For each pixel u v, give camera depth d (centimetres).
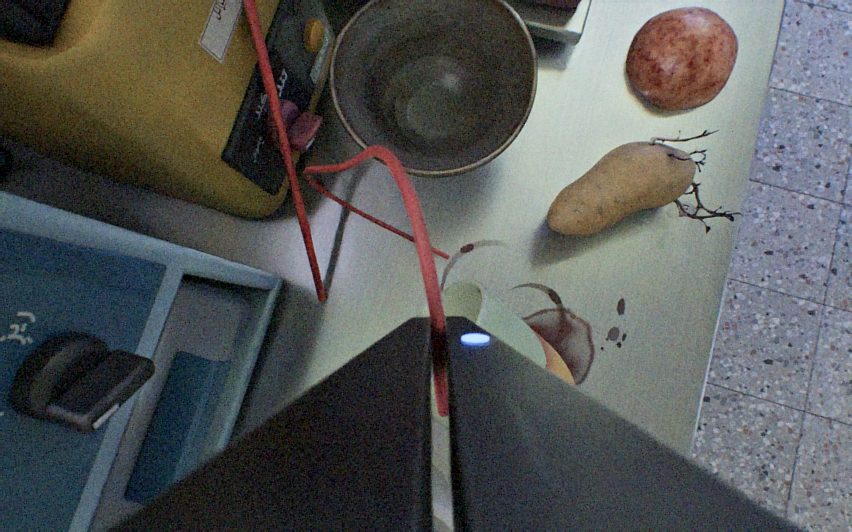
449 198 34.9
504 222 34.4
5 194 12.6
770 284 120.8
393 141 32.1
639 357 32.6
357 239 34.7
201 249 35.1
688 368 32.4
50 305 14.2
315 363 33.5
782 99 127.9
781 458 114.5
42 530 16.6
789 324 119.1
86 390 14.3
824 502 112.7
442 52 33.6
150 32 19.7
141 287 18.1
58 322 14.6
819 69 128.7
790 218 123.0
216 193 27.8
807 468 113.9
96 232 15.6
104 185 36.2
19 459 14.7
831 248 121.5
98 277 15.8
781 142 126.1
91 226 15.4
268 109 27.5
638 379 32.4
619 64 35.9
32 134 25.0
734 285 121.1
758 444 115.2
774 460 114.5
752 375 117.7
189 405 23.0
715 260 33.4
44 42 17.6
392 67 33.4
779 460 114.5
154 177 27.1
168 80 21.0
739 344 118.9
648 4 36.5
